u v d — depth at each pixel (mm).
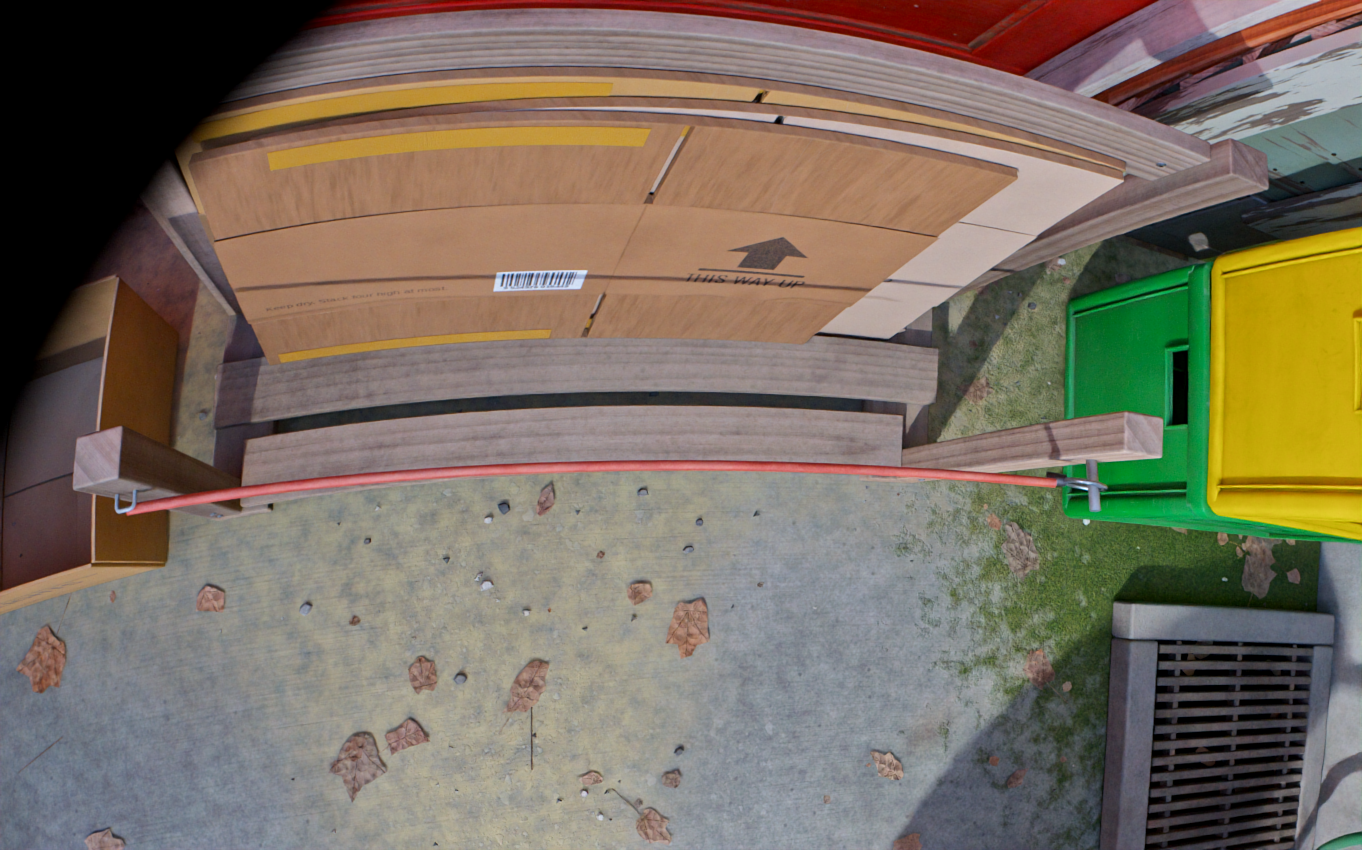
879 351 967
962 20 718
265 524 727
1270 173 849
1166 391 985
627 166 485
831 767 1137
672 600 988
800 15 682
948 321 1049
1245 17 561
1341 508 813
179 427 634
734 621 1030
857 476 1053
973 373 1086
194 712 732
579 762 981
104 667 655
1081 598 1251
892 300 848
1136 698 1281
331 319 592
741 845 1104
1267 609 1371
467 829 933
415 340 699
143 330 489
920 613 1142
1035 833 1312
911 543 1111
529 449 815
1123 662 1271
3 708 580
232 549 713
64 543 583
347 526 779
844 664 1111
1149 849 1371
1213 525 1279
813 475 1027
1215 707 1361
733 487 985
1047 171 569
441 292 612
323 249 466
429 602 850
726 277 712
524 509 876
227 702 752
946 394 1077
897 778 1182
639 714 1003
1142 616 1251
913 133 507
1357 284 742
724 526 993
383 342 680
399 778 879
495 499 856
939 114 502
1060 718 1284
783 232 634
